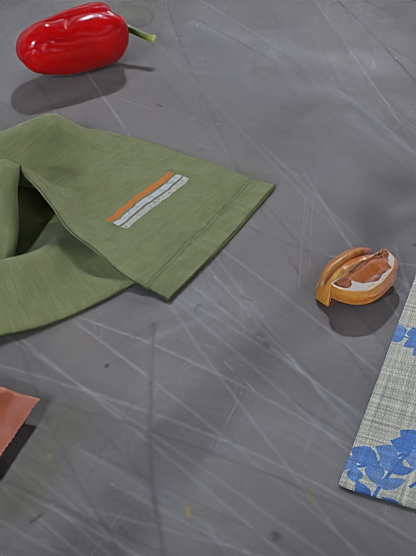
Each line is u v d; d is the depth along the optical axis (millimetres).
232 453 611
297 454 609
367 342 681
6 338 689
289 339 684
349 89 930
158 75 954
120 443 618
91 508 582
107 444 618
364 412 634
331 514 576
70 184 808
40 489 592
